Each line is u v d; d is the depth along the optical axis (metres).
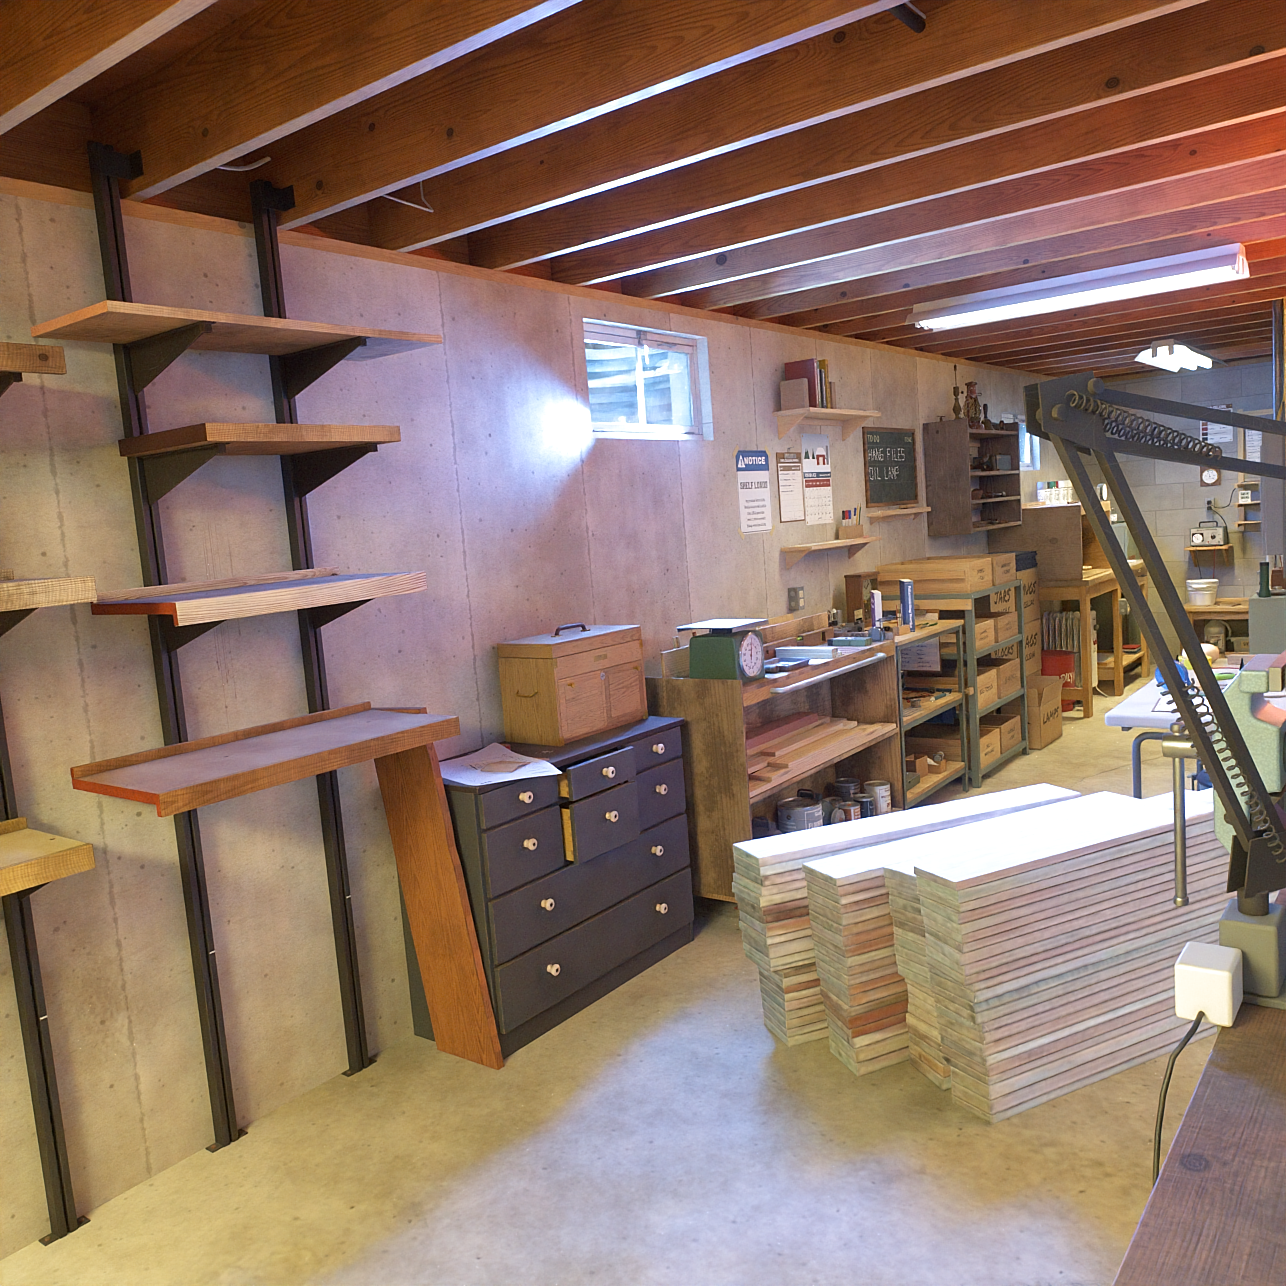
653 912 3.569
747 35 1.975
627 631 3.642
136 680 2.562
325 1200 2.458
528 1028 3.126
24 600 1.982
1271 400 8.053
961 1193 2.310
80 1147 2.467
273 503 2.853
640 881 3.511
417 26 1.909
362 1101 2.879
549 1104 2.792
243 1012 2.796
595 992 3.367
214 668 2.722
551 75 2.250
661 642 4.242
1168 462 8.524
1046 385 0.794
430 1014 3.124
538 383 3.666
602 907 3.356
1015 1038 2.566
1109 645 8.407
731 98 2.458
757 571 4.815
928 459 6.278
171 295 2.623
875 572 5.370
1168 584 0.857
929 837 3.001
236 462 2.766
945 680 5.534
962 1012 2.549
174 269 2.629
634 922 3.487
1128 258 4.217
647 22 2.096
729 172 2.939
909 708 5.036
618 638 3.603
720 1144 2.557
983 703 5.549
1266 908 0.916
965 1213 2.245
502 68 2.324
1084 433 0.810
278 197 2.801
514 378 3.573
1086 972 2.654
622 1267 2.162
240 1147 2.703
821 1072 2.846
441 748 3.331
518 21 1.796
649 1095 2.798
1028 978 2.571
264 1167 2.608
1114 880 2.675
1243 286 5.045
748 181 2.908
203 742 2.632
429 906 3.039
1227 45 2.221
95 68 1.849
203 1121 2.709
